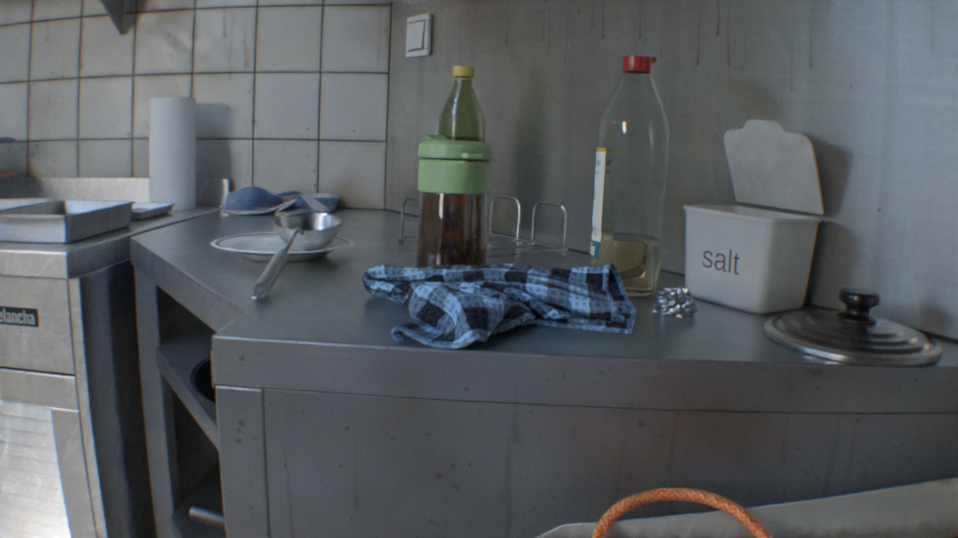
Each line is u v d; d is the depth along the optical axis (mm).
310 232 1003
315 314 717
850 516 582
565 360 618
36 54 1645
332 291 822
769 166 836
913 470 626
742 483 635
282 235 1016
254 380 635
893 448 623
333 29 1609
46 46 1640
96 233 1164
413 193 1576
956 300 694
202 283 837
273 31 1615
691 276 860
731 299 812
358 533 661
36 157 1696
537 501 647
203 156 1677
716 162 946
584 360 618
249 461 652
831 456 627
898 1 708
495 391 627
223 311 774
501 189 1328
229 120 1659
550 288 724
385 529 659
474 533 656
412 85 1547
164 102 1504
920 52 697
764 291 779
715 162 948
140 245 1101
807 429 623
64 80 1655
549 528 651
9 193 1694
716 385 617
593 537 570
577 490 643
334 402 637
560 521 650
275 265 821
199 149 1675
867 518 582
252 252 941
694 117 968
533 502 647
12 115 1677
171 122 1515
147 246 1078
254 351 630
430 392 629
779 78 853
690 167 982
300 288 830
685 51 967
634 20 1036
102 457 1128
